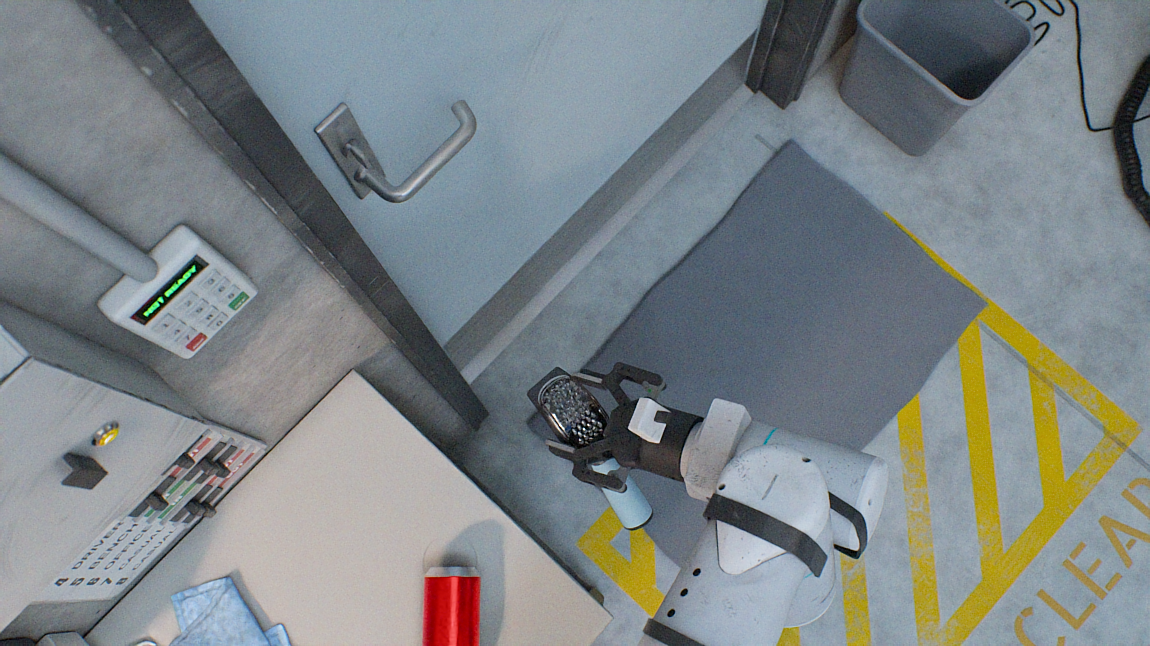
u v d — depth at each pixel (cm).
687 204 239.9
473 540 134.5
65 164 67.7
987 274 236.2
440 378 176.3
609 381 124.6
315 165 115.5
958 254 237.2
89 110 65.8
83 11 59.7
